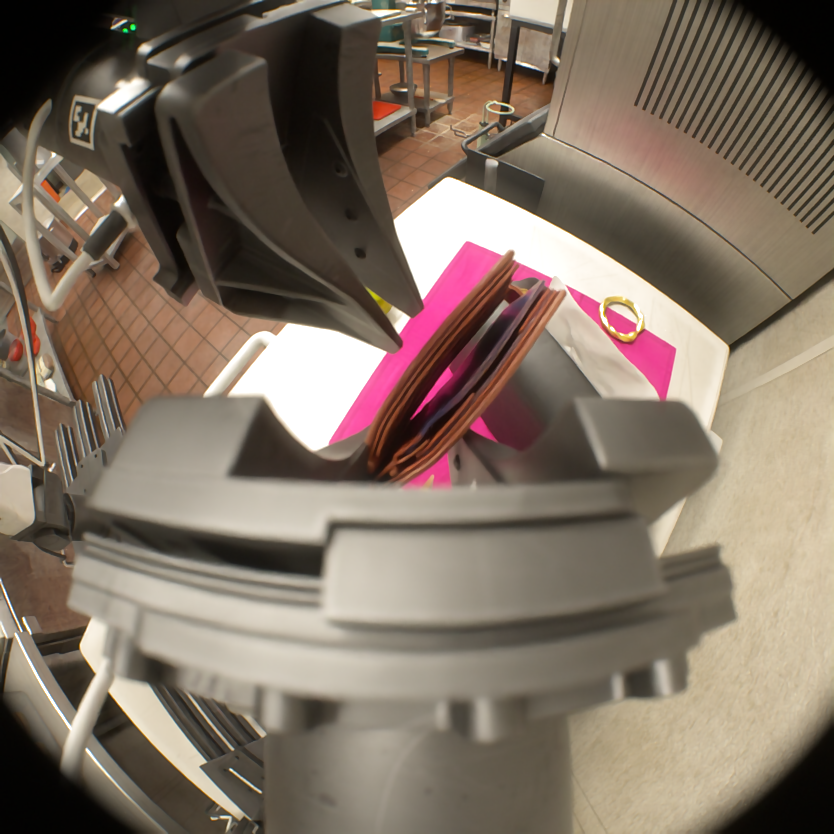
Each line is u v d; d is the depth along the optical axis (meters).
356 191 0.096
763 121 0.196
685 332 0.425
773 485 0.288
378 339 0.136
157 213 0.074
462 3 1.762
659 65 0.235
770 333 0.422
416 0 1.164
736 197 0.314
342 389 0.407
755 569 0.249
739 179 0.289
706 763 0.132
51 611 0.386
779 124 0.181
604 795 0.186
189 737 0.241
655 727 0.219
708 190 0.341
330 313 0.129
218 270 0.096
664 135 0.321
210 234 0.077
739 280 0.414
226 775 0.215
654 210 0.441
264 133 0.053
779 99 0.155
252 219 0.065
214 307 1.490
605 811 0.165
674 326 0.428
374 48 0.061
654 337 0.421
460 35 2.214
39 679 0.219
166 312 1.504
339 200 0.103
